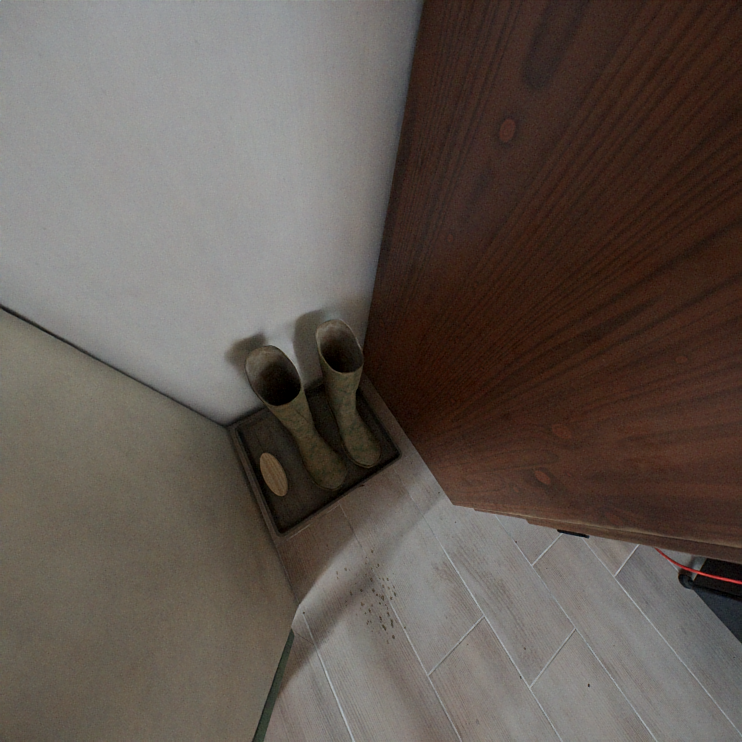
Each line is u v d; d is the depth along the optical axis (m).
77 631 0.172
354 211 0.370
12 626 0.145
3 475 0.176
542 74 0.177
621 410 0.230
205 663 0.258
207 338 0.419
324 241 0.385
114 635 0.192
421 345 0.473
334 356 0.606
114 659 0.184
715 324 0.161
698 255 0.155
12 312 0.254
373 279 0.530
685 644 0.624
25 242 0.219
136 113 0.195
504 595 0.627
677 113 0.139
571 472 0.309
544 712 0.542
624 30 0.142
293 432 0.601
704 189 0.143
